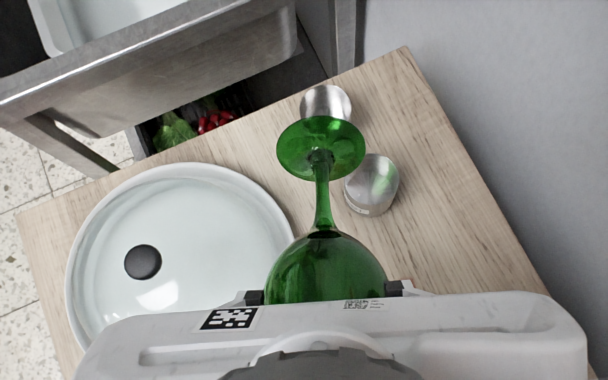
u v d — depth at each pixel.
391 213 0.583
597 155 0.455
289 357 0.145
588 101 0.434
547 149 0.531
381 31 0.884
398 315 0.226
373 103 0.617
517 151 0.596
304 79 1.451
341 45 0.966
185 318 0.243
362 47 1.047
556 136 0.505
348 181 0.590
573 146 0.485
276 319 0.232
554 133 0.506
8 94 0.712
